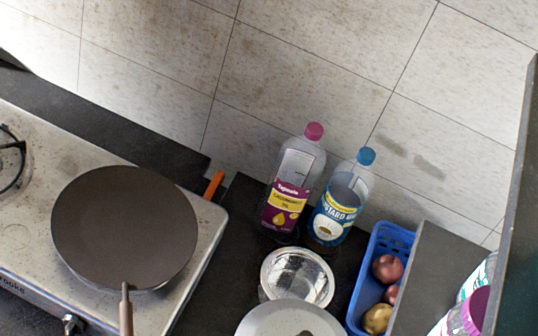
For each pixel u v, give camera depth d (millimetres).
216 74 1334
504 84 1107
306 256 1324
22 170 1244
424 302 867
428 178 1310
